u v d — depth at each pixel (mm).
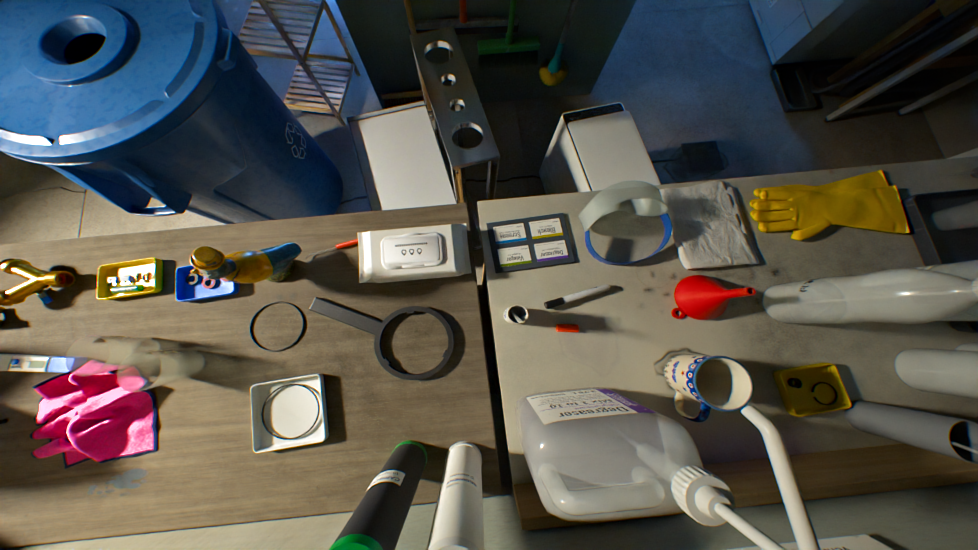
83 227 1549
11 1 767
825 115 1664
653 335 554
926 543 340
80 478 510
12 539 493
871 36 1565
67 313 566
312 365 545
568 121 1155
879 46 1490
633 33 1778
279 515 498
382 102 1608
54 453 494
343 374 542
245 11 1820
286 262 534
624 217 600
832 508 408
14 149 684
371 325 549
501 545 399
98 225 1551
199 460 515
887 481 425
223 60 745
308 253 587
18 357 532
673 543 375
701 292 530
